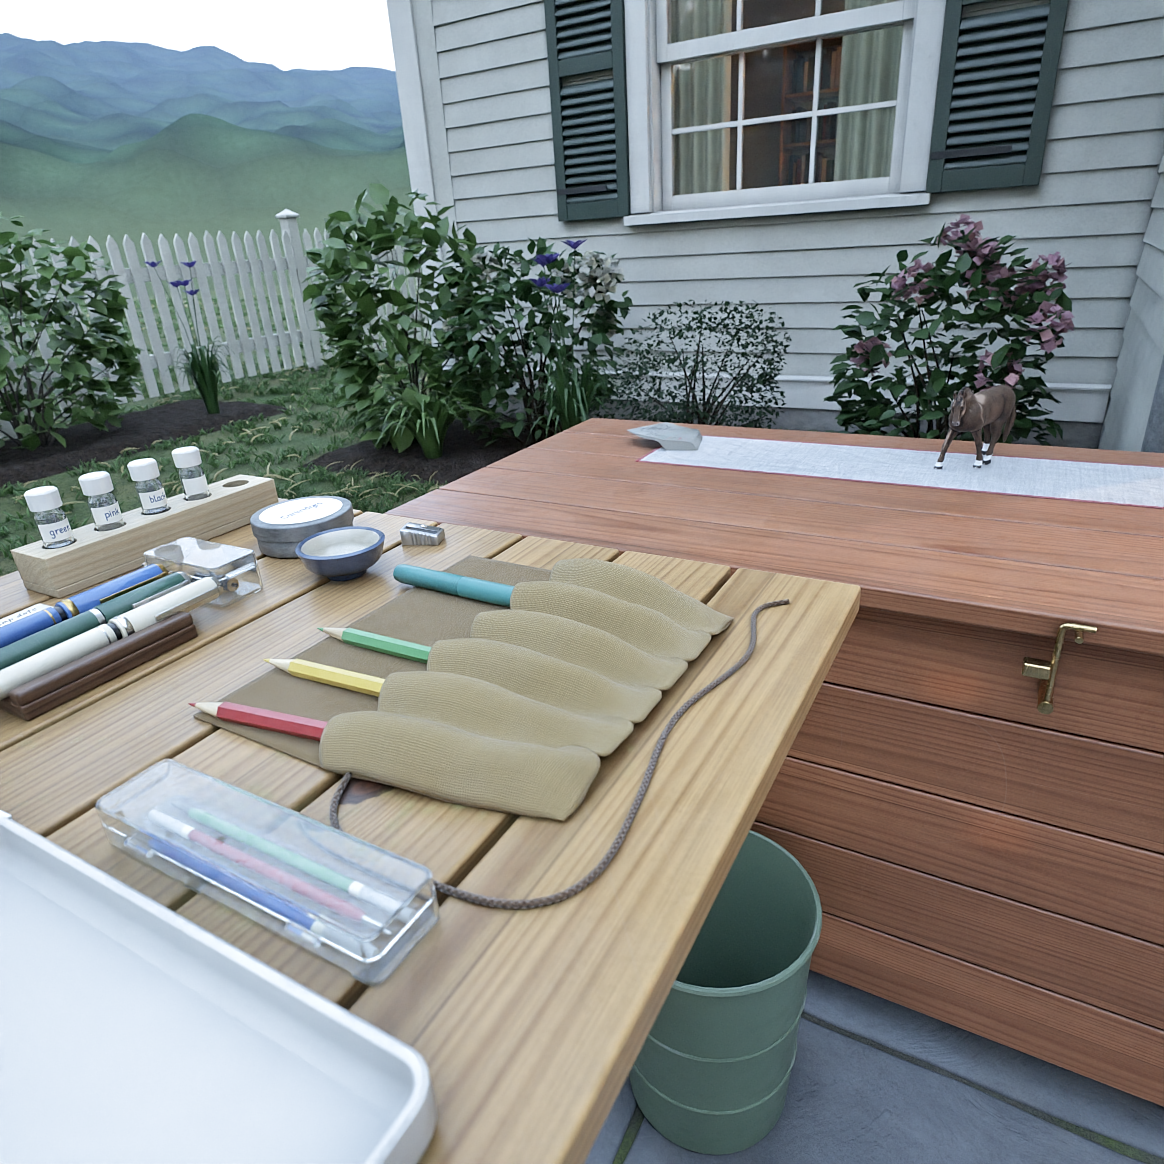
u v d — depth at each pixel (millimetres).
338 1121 170
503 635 360
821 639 359
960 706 711
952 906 797
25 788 292
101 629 370
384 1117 170
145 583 429
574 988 201
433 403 3213
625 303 3176
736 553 767
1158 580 657
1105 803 679
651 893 228
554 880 235
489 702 298
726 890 886
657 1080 772
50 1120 174
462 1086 179
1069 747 676
